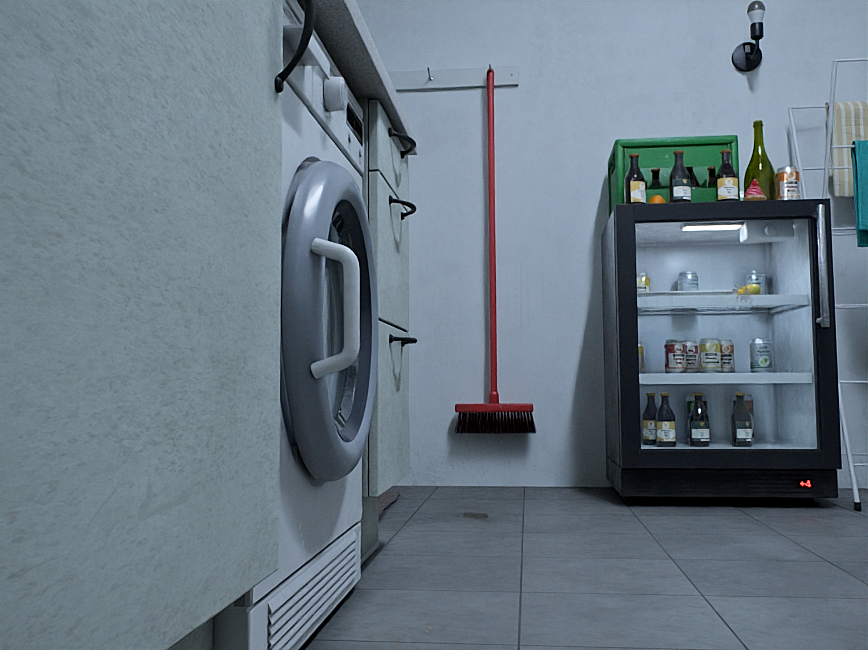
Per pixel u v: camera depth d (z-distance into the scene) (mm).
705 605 1352
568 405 2990
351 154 1425
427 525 2152
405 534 2022
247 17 816
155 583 598
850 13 2990
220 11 743
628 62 3061
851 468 2400
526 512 2364
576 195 3044
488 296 3049
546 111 3079
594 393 2983
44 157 467
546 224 3047
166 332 622
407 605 1363
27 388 448
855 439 2879
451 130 3111
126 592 555
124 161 561
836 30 2991
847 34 2986
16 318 440
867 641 1157
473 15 3135
